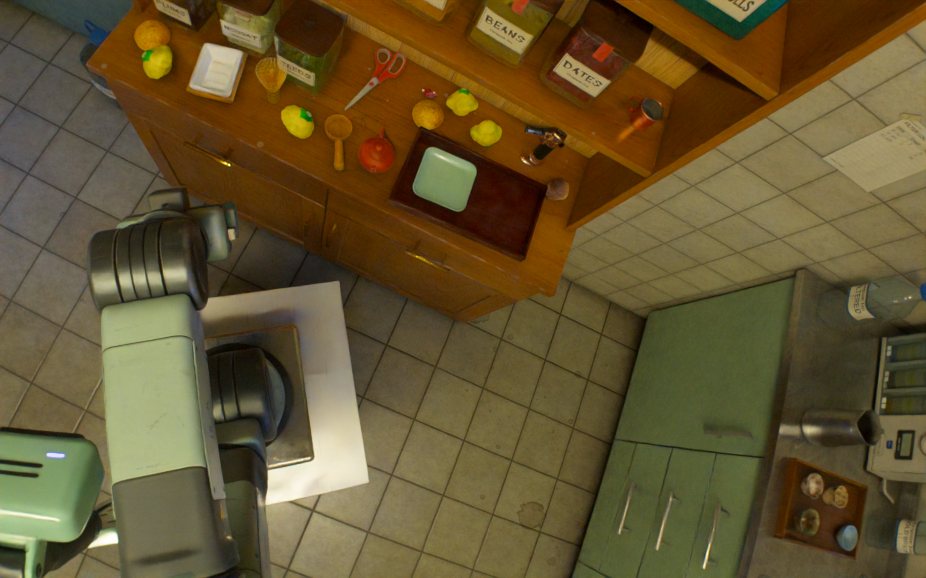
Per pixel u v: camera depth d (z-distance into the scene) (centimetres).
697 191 129.0
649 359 193.7
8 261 154.3
